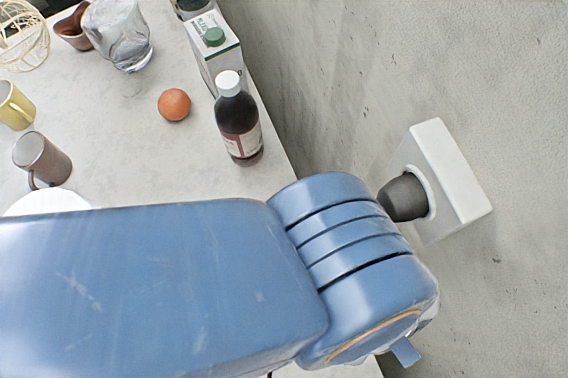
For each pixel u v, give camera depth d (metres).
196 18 0.554
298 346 0.115
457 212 0.237
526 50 0.158
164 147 0.649
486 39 0.183
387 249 0.133
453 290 0.342
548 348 0.214
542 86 0.158
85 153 0.654
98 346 0.078
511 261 0.234
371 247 0.132
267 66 0.860
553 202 0.177
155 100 0.687
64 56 0.750
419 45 0.251
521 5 0.149
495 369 0.298
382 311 0.117
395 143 0.359
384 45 0.301
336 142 0.558
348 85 0.420
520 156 0.193
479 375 0.335
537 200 0.190
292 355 0.123
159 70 0.713
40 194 0.344
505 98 0.188
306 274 0.126
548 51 0.145
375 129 0.395
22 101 0.643
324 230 0.138
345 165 0.558
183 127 0.662
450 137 0.256
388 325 0.126
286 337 0.104
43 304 0.080
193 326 0.091
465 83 0.219
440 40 0.225
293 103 0.744
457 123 0.245
